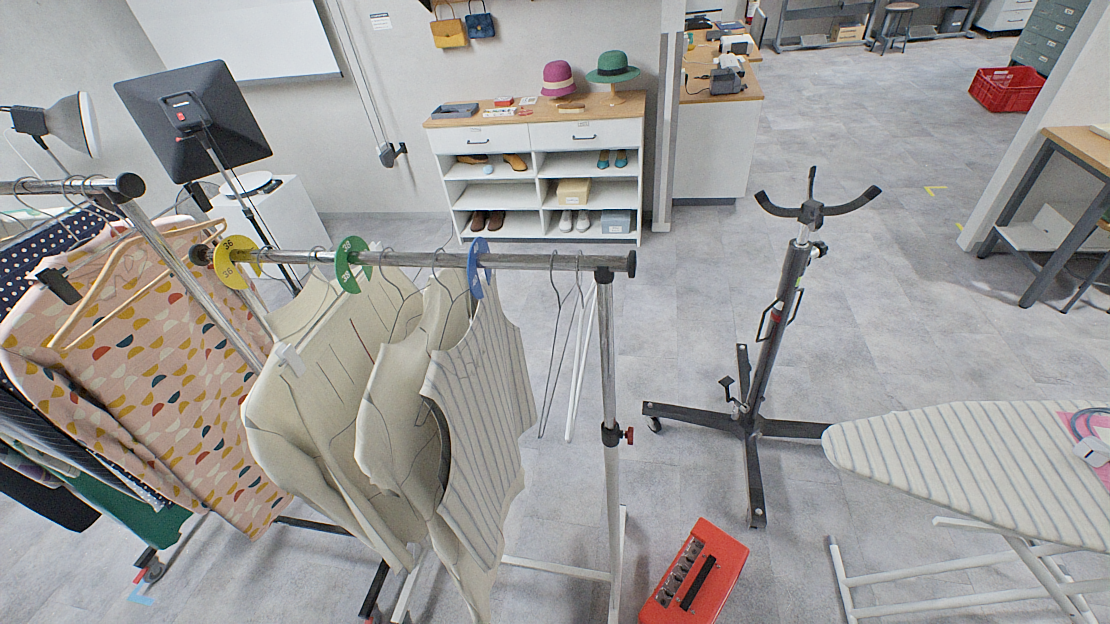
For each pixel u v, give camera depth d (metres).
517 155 3.057
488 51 2.861
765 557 1.620
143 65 3.236
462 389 0.811
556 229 3.294
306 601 1.693
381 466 0.738
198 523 1.983
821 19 6.282
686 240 3.143
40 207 2.728
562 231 3.225
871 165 3.612
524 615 1.575
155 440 1.014
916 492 0.894
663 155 2.896
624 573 1.636
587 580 1.633
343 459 0.898
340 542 1.844
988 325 2.278
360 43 2.985
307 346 0.766
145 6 2.953
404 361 0.790
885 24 5.870
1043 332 2.206
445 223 3.734
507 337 1.048
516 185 3.392
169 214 3.455
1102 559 1.497
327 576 1.751
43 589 1.846
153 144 2.023
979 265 2.609
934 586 1.497
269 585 1.752
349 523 1.036
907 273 2.631
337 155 3.591
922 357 2.181
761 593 1.540
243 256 0.801
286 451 0.832
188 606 1.729
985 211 2.553
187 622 1.687
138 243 0.876
